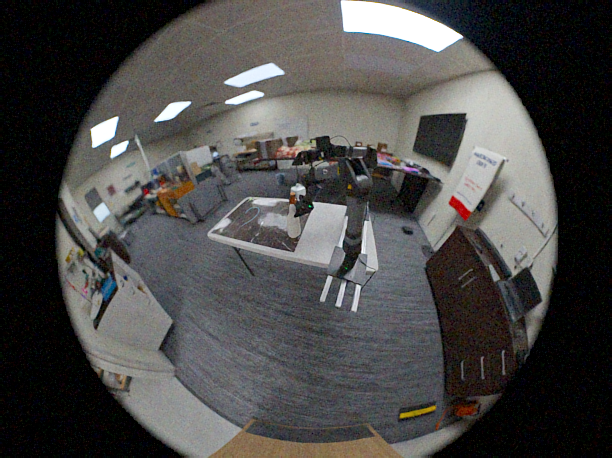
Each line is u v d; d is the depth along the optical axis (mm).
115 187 1737
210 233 830
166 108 1226
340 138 3509
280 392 578
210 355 717
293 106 3077
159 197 2006
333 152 563
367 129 3072
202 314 988
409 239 1712
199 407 331
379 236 1785
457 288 704
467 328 451
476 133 547
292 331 955
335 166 394
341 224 859
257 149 1906
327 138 509
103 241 737
